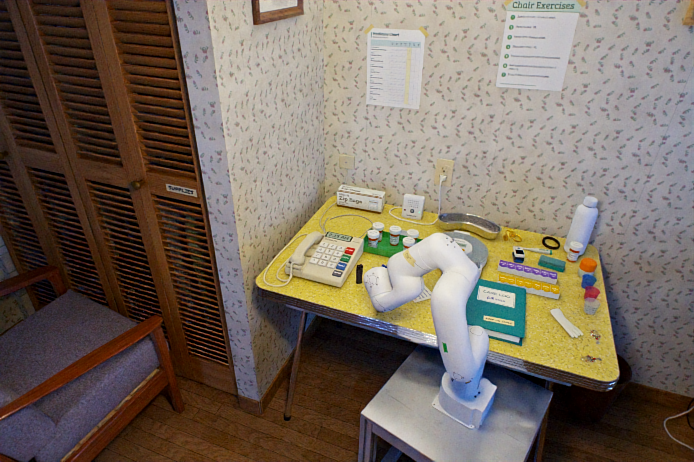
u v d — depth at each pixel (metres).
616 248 1.724
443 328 1.025
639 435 1.853
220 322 1.923
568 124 1.571
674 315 1.773
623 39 1.397
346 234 1.744
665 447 1.809
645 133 1.501
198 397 1.967
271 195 1.593
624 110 1.490
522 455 1.167
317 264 1.506
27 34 1.380
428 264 1.089
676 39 1.351
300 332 1.658
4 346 1.690
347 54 1.728
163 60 1.247
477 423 1.219
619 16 1.373
